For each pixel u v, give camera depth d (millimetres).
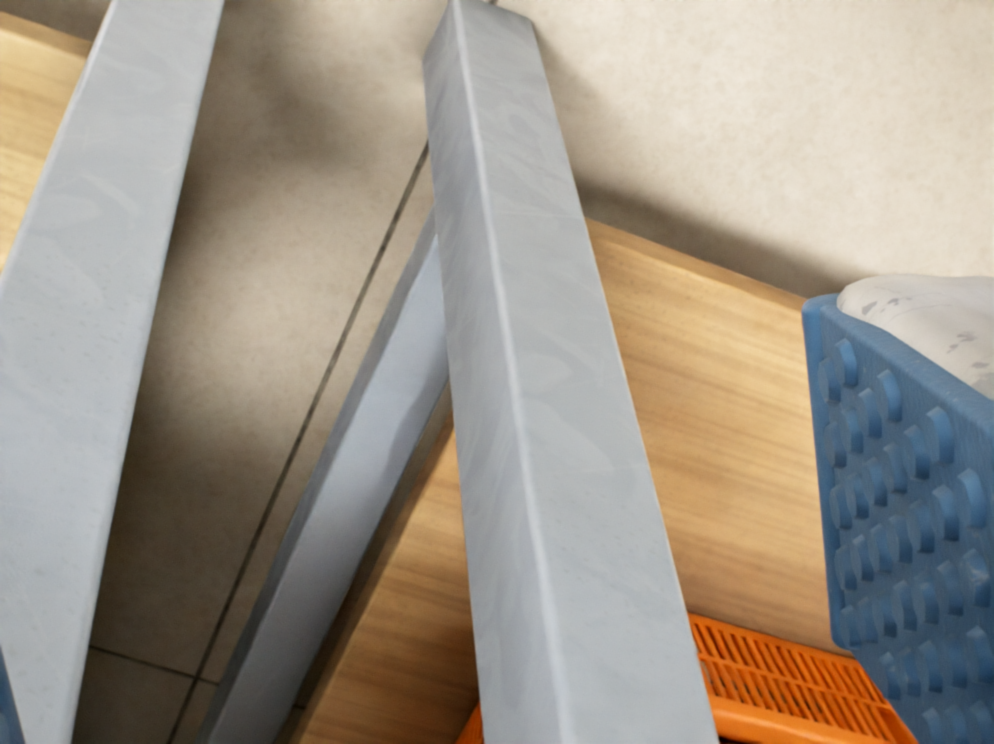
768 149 818
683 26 783
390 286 842
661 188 825
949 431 83
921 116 814
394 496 906
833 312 104
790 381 674
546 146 637
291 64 779
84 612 318
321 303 844
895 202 837
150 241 451
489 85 670
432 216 668
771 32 787
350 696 742
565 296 530
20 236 426
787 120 810
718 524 707
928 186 834
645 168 819
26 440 355
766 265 850
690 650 393
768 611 734
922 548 89
